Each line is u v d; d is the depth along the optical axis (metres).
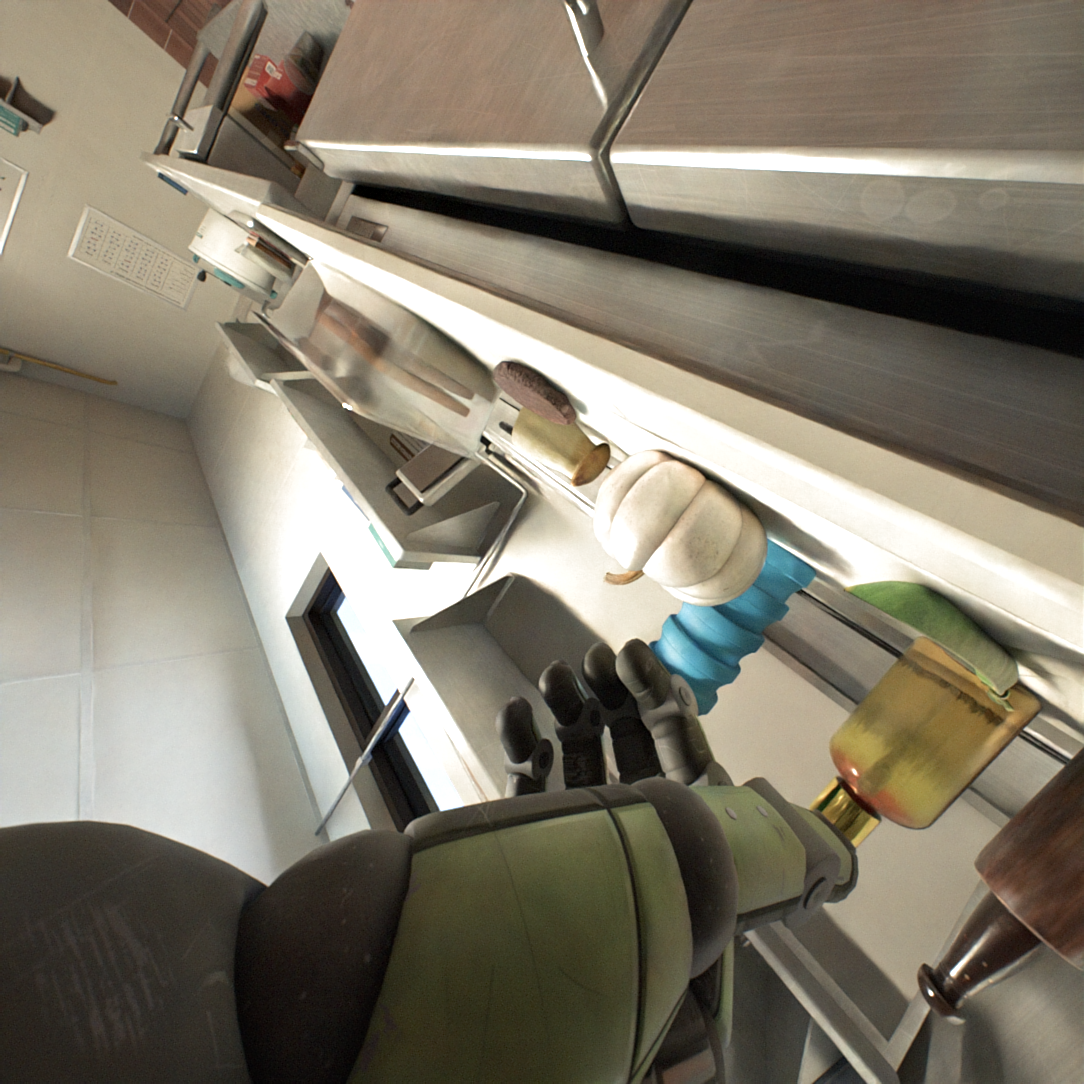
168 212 2.667
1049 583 0.068
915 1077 0.504
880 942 0.496
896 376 0.136
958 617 0.110
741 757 0.626
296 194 0.488
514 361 0.215
